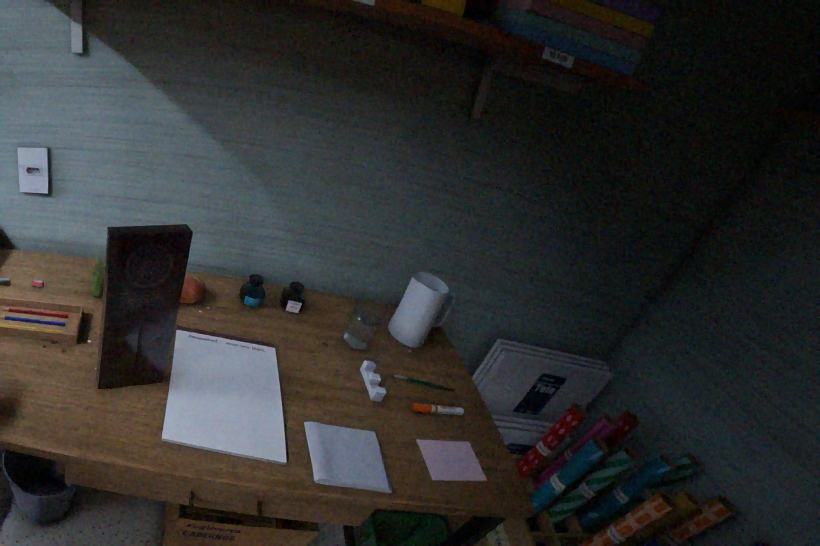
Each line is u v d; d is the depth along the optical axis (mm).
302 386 727
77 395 762
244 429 660
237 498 653
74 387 777
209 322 890
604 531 453
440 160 670
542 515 619
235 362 781
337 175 795
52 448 679
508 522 658
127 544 1262
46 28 815
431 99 609
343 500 550
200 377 760
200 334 850
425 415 629
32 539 1305
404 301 758
